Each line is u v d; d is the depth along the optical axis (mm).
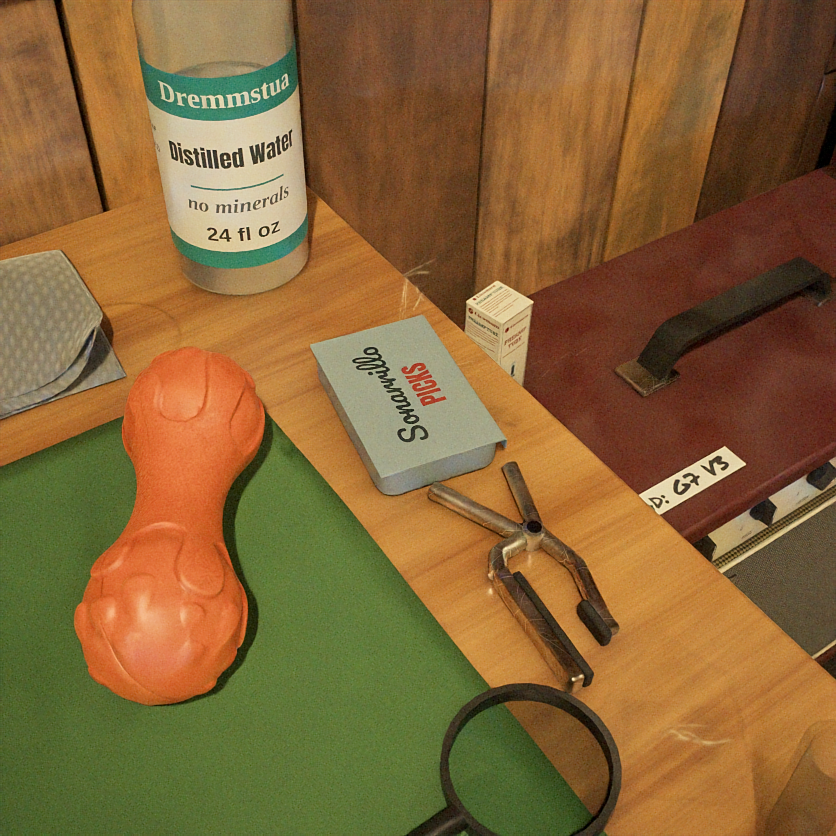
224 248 561
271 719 405
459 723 396
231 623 385
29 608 439
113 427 513
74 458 498
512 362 707
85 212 693
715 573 458
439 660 424
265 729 402
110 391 533
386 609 441
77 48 625
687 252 856
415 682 417
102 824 375
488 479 495
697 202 1095
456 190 879
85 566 454
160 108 514
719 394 740
